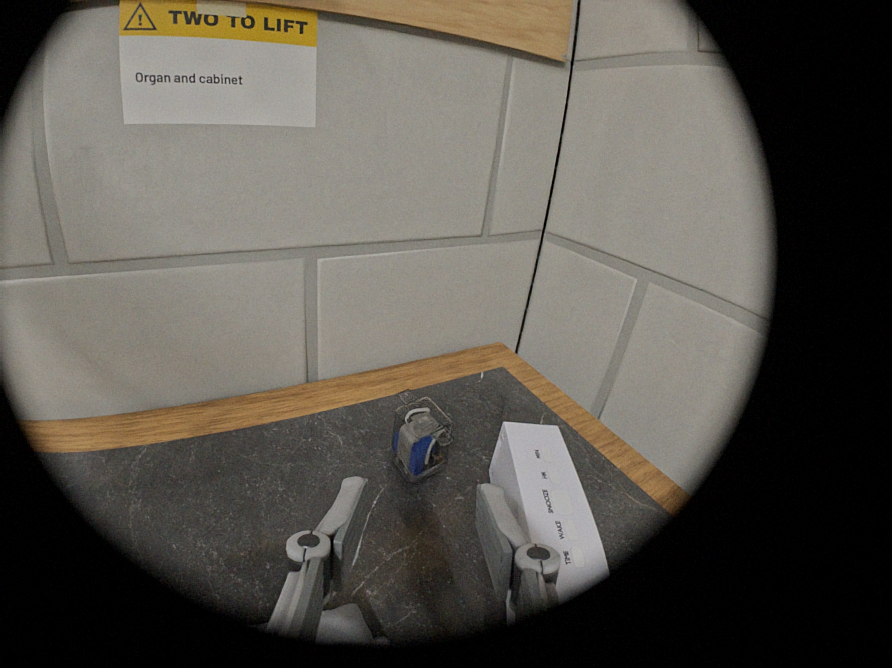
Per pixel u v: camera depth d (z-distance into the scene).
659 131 0.318
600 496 0.252
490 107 0.380
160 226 0.295
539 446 0.236
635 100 0.337
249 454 0.284
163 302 0.317
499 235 0.450
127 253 0.291
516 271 0.483
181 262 0.314
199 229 0.309
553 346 0.472
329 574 0.117
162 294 0.314
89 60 0.233
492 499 0.154
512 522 0.135
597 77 0.375
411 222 0.391
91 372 0.310
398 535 0.227
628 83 0.342
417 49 0.329
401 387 0.381
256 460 0.279
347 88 0.317
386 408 0.348
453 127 0.371
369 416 0.337
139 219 0.287
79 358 0.301
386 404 0.354
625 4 0.325
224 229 0.318
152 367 0.332
